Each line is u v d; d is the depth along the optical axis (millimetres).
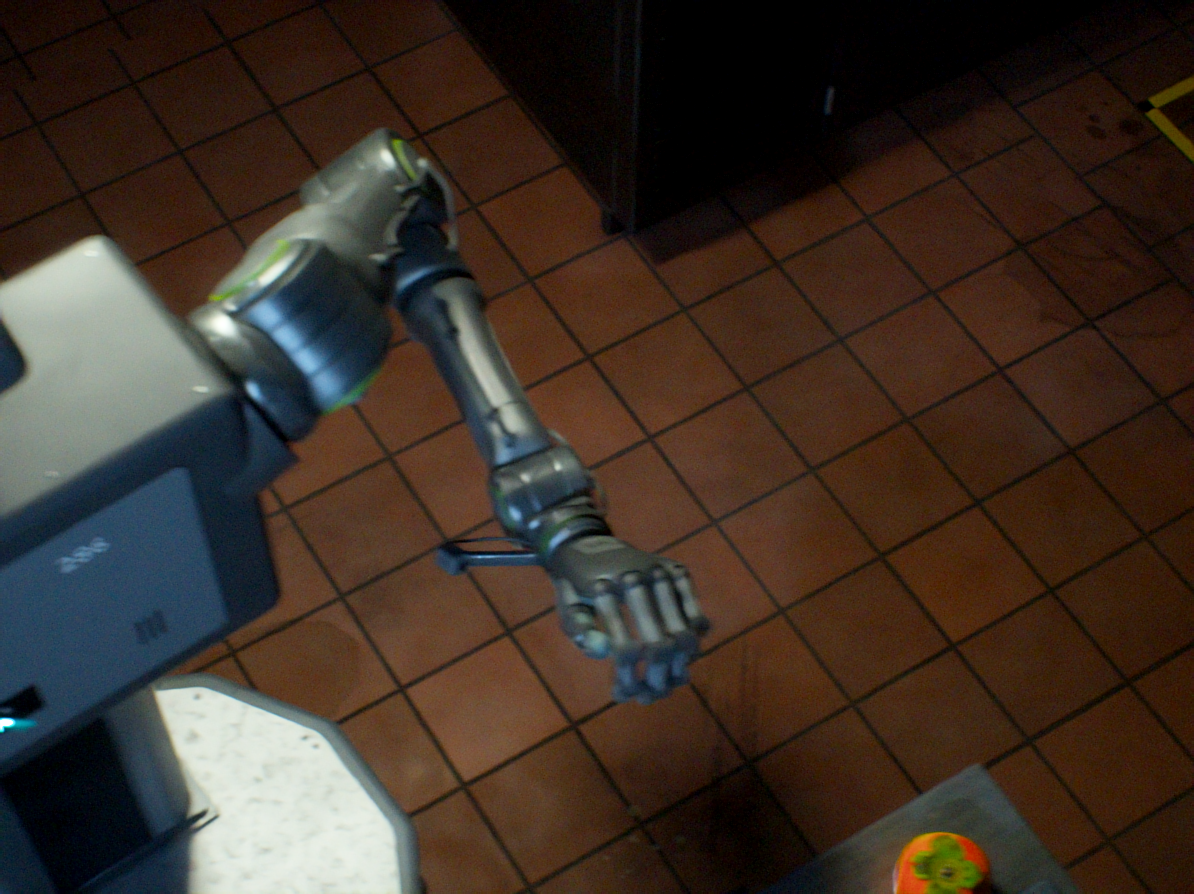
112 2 3356
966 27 3060
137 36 3320
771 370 3007
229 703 2452
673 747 2711
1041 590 2830
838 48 2925
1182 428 2962
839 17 2875
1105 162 3203
